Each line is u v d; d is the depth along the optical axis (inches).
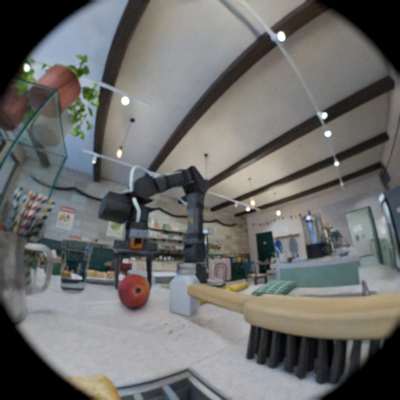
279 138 96.09
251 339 4.01
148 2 25.74
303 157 117.92
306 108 72.43
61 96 10.51
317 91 60.39
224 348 4.68
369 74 39.54
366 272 105.03
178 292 9.25
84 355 2.78
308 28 32.02
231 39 43.10
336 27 26.68
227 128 92.75
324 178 150.93
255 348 4.11
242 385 2.45
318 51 40.31
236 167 126.61
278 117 81.78
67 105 12.51
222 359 3.91
